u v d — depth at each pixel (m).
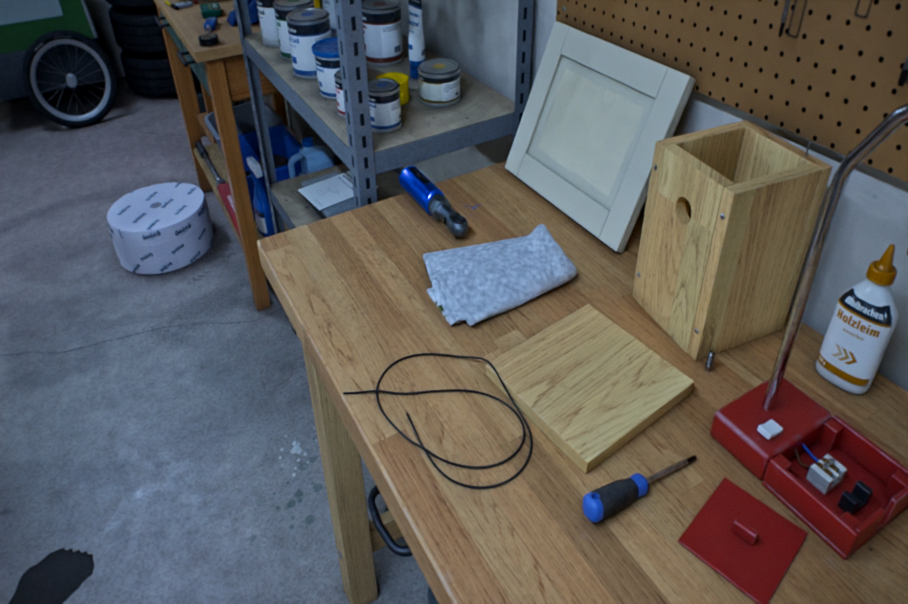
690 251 0.834
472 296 0.955
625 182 1.054
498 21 1.446
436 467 0.741
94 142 3.753
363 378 0.860
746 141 0.888
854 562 0.644
